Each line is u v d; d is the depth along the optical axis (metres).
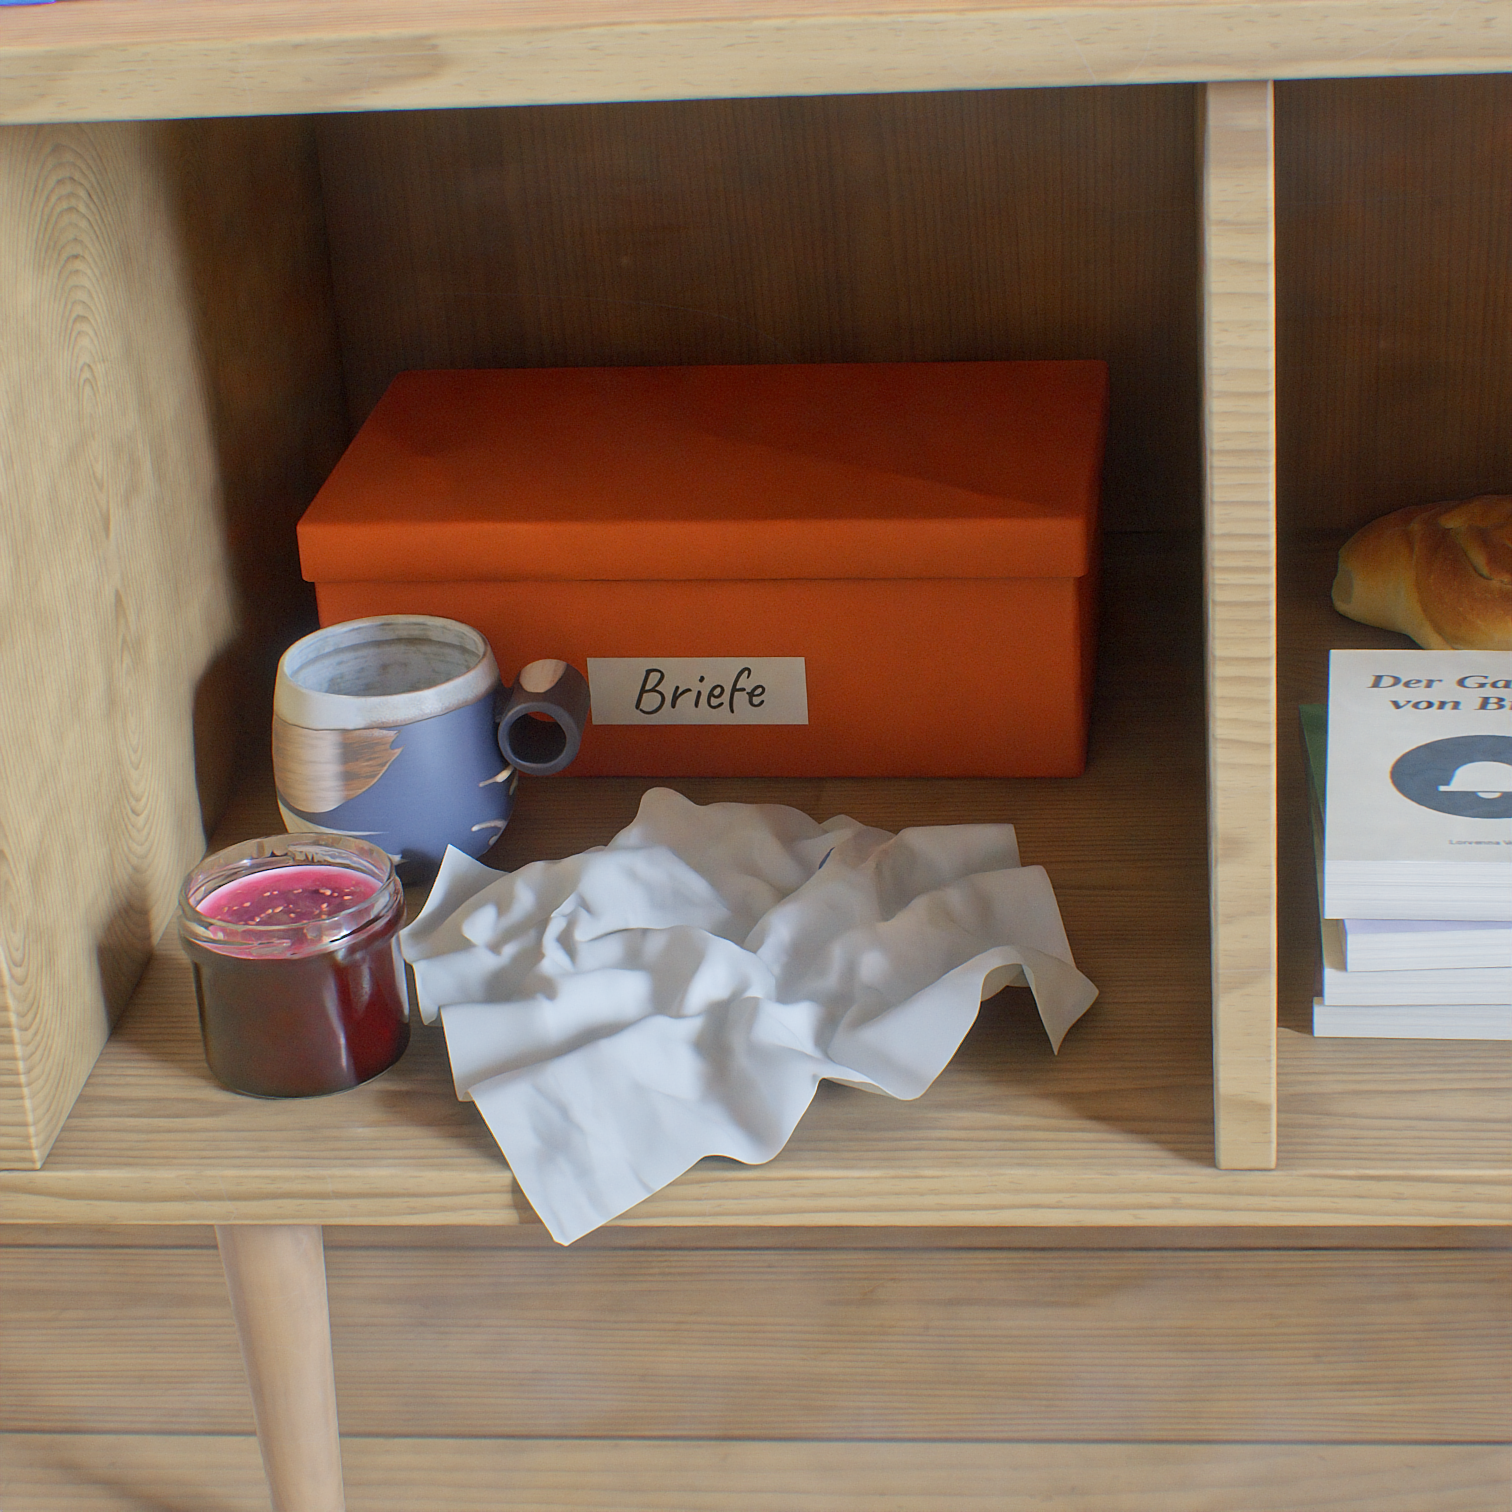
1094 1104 1.252
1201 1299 1.533
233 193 1.530
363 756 1.392
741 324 1.700
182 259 1.451
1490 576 1.544
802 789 1.494
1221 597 1.120
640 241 1.688
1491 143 1.628
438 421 1.584
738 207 1.676
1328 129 1.633
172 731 1.428
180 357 1.446
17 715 1.237
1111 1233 1.583
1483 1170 1.199
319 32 1.054
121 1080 1.310
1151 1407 1.465
